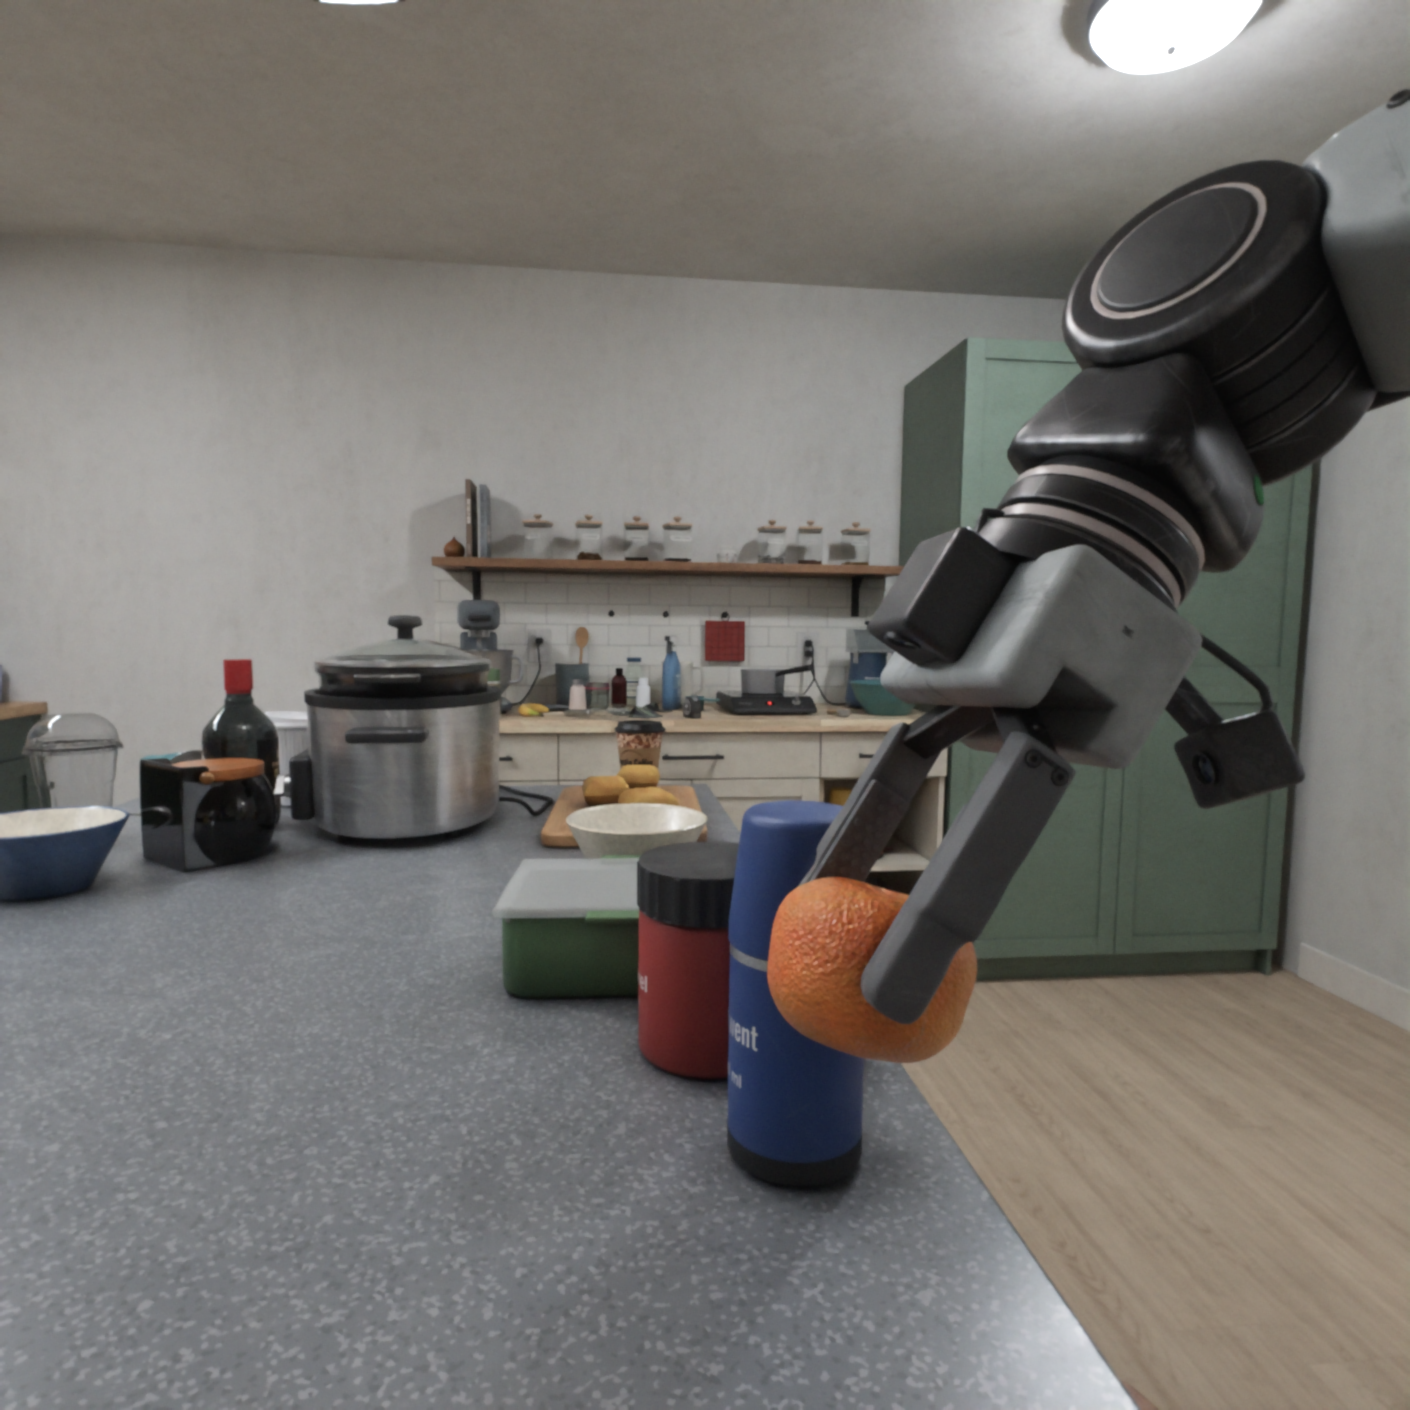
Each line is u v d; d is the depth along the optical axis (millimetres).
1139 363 270
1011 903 3013
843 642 3430
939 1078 2413
